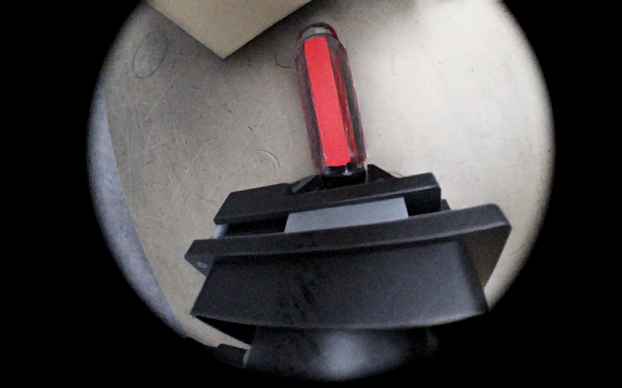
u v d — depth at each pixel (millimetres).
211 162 163
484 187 123
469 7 133
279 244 61
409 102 137
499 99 125
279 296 51
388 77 141
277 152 153
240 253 62
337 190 73
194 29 114
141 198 176
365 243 53
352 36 149
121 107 193
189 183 166
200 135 167
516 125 122
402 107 138
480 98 128
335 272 52
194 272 159
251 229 85
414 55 139
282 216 76
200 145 167
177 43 183
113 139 192
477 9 132
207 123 167
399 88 139
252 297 53
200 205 162
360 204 67
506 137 123
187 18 105
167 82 181
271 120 156
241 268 62
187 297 159
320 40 117
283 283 54
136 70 193
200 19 110
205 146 165
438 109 133
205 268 73
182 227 164
